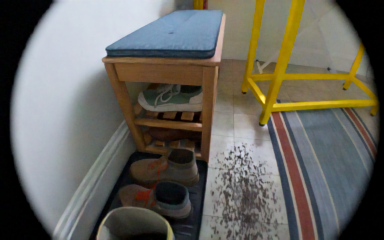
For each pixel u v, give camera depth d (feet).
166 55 1.385
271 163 2.338
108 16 1.690
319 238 1.528
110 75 1.590
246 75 3.393
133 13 2.176
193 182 2.036
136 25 2.308
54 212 1.215
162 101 1.961
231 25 4.692
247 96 3.657
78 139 1.502
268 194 1.992
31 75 0.969
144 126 2.820
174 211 1.528
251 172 2.242
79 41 1.367
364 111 3.200
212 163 2.368
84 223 1.511
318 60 4.778
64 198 1.343
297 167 2.250
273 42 4.788
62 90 1.269
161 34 1.683
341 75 3.563
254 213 1.828
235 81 4.187
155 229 1.148
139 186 1.924
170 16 2.632
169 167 1.866
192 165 1.809
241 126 2.935
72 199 1.428
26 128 0.975
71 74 1.341
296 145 2.555
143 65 1.473
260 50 4.964
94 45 1.565
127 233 1.107
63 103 1.295
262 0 2.451
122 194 1.805
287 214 1.785
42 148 1.121
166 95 1.951
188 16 2.637
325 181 2.051
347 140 2.576
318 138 2.645
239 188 2.072
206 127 1.857
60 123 1.283
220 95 3.710
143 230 1.190
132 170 2.069
